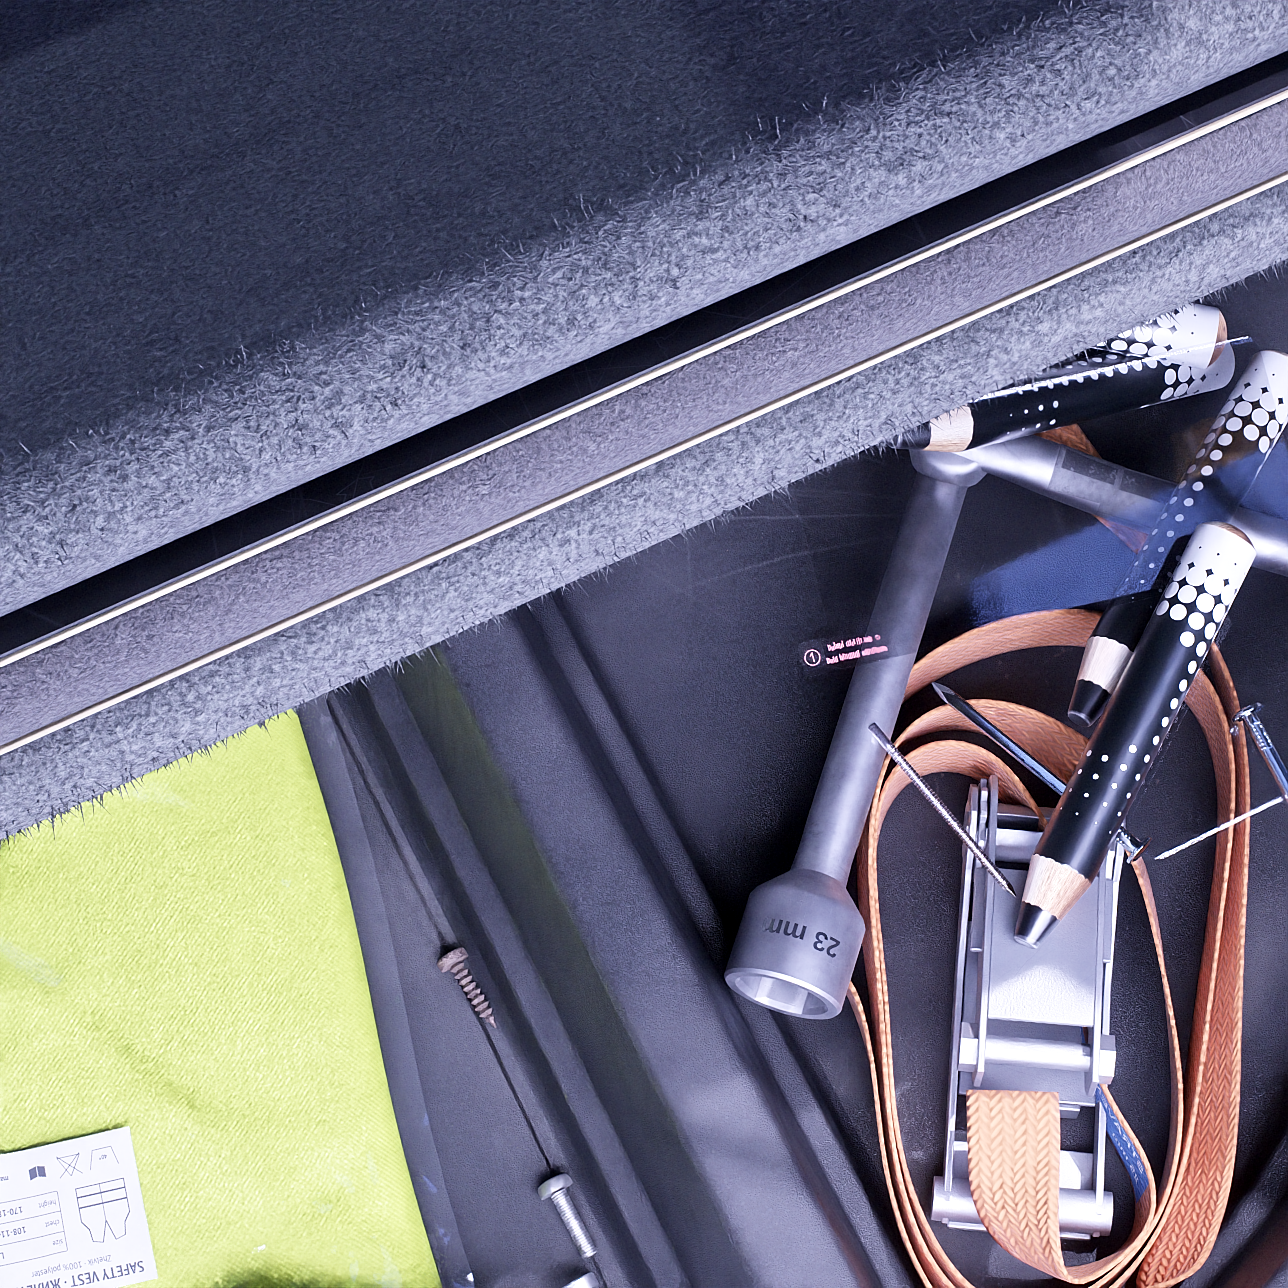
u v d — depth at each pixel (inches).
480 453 22.26
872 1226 34.75
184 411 21.49
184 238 22.74
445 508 22.29
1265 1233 34.32
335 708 37.80
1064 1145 35.74
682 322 22.72
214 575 21.98
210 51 24.31
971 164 22.56
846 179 22.25
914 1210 34.67
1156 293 24.06
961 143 22.43
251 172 23.13
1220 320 37.39
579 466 22.53
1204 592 35.33
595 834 34.48
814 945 34.66
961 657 37.57
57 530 21.32
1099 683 35.77
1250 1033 36.21
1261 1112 35.83
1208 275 24.18
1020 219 22.97
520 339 21.90
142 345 21.98
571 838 34.46
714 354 22.58
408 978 36.55
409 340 21.70
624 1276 35.17
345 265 22.17
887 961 36.57
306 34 24.22
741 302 22.75
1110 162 23.04
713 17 23.37
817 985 34.57
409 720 37.01
